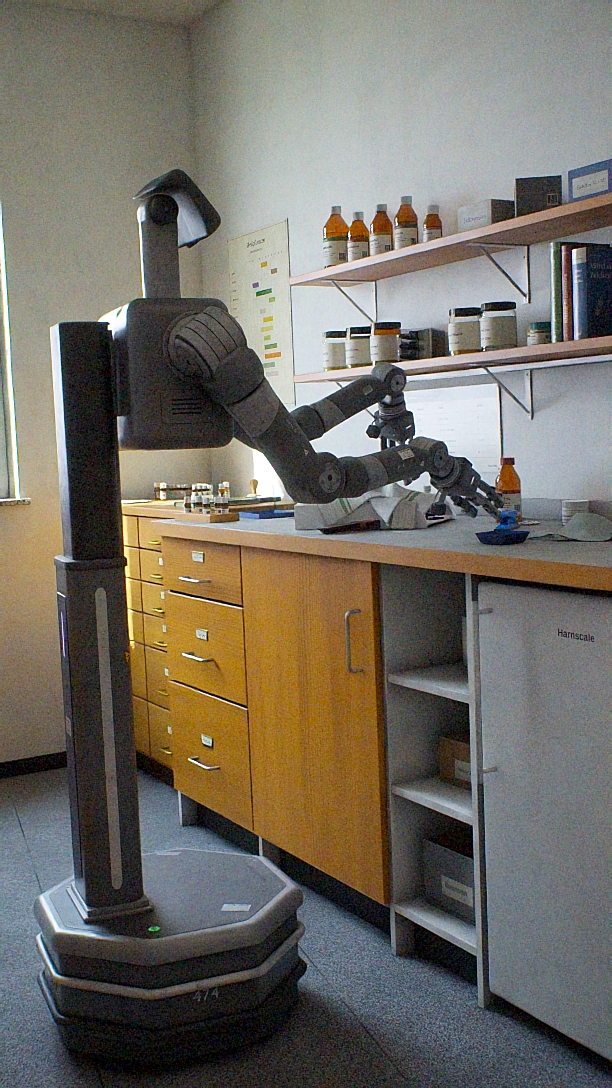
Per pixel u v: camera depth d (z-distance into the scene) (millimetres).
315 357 3816
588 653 2038
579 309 2559
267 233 4003
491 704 2273
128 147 4280
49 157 4139
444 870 2549
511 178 2961
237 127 4129
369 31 3421
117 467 2239
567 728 2098
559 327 2619
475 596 2304
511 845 2257
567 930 2141
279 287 3964
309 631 2798
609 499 2766
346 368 3487
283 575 2882
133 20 4263
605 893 2050
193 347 2043
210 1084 2139
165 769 4022
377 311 3501
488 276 3066
